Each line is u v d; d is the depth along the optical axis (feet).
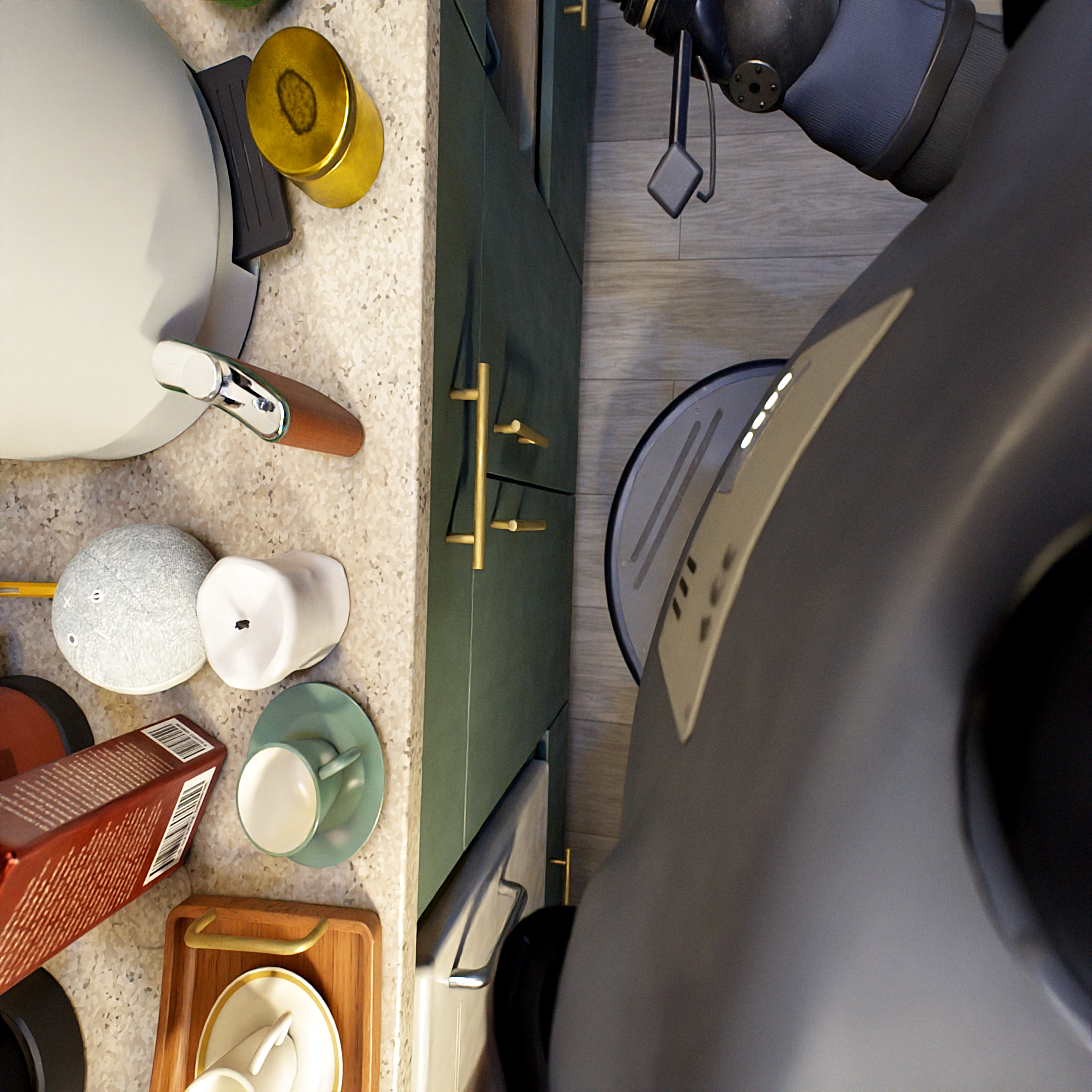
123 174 1.261
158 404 1.557
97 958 1.782
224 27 1.659
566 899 3.778
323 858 1.626
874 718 0.363
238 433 1.683
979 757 0.347
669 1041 0.478
